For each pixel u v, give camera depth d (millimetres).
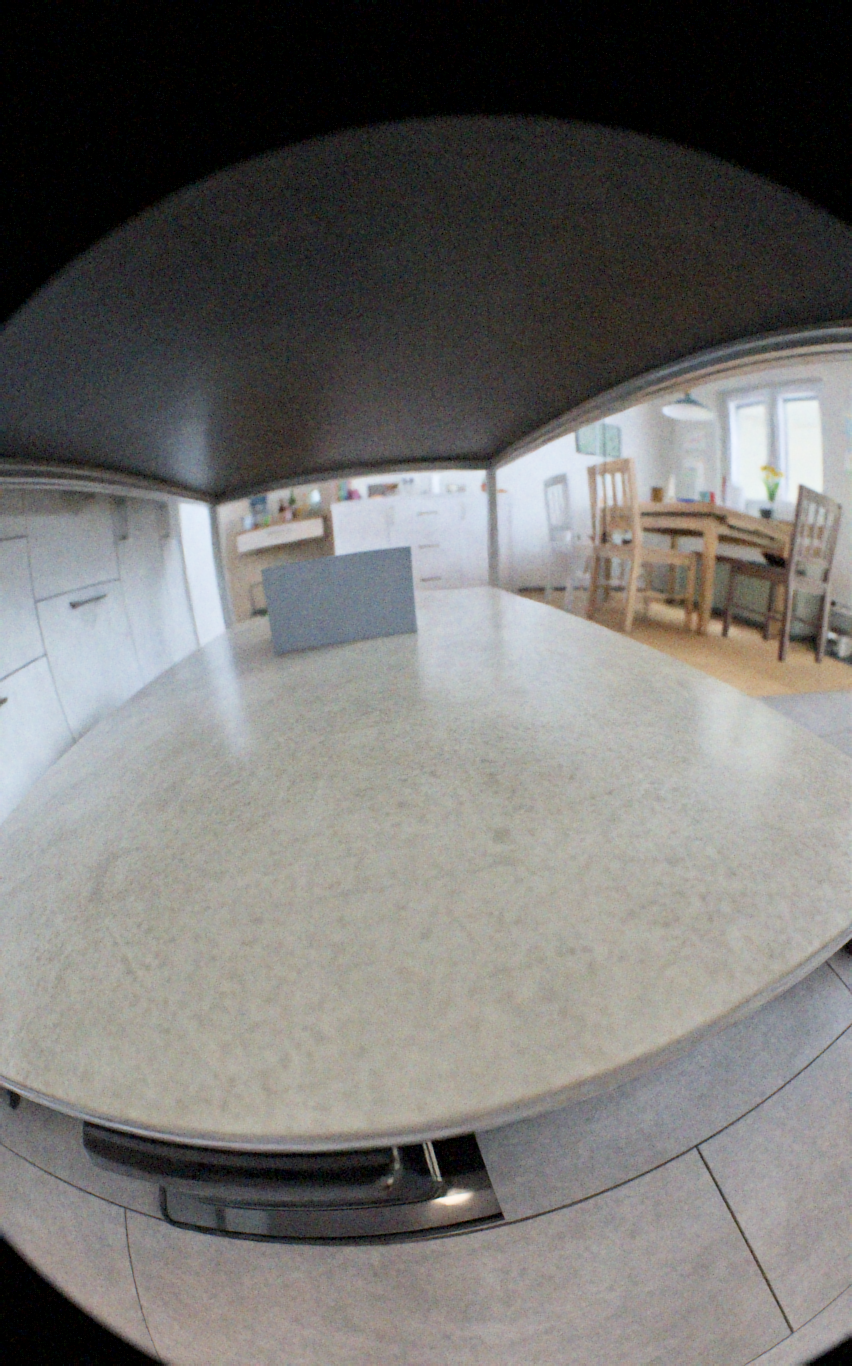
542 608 1166
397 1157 162
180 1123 109
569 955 207
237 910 233
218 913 229
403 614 887
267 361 355
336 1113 133
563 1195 225
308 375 453
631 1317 99
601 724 451
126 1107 104
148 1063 131
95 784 382
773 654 1760
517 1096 143
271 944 212
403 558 819
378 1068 154
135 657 974
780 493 2098
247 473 1009
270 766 396
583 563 3403
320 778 372
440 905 242
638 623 2189
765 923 208
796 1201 152
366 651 784
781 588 1950
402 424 858
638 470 2991
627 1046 159
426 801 335
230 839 295
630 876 255
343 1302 118
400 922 230
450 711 493
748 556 2609
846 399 1055
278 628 818
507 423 906
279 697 583
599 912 231
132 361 179
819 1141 198
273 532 2343
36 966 154
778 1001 358
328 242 118
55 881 231
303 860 276
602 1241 179
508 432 1001
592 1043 163
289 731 469
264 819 318
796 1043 306
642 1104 294
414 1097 143
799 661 1692
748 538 1746
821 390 1220
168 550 1134
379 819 316
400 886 255
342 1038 166
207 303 148
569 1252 174
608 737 424
